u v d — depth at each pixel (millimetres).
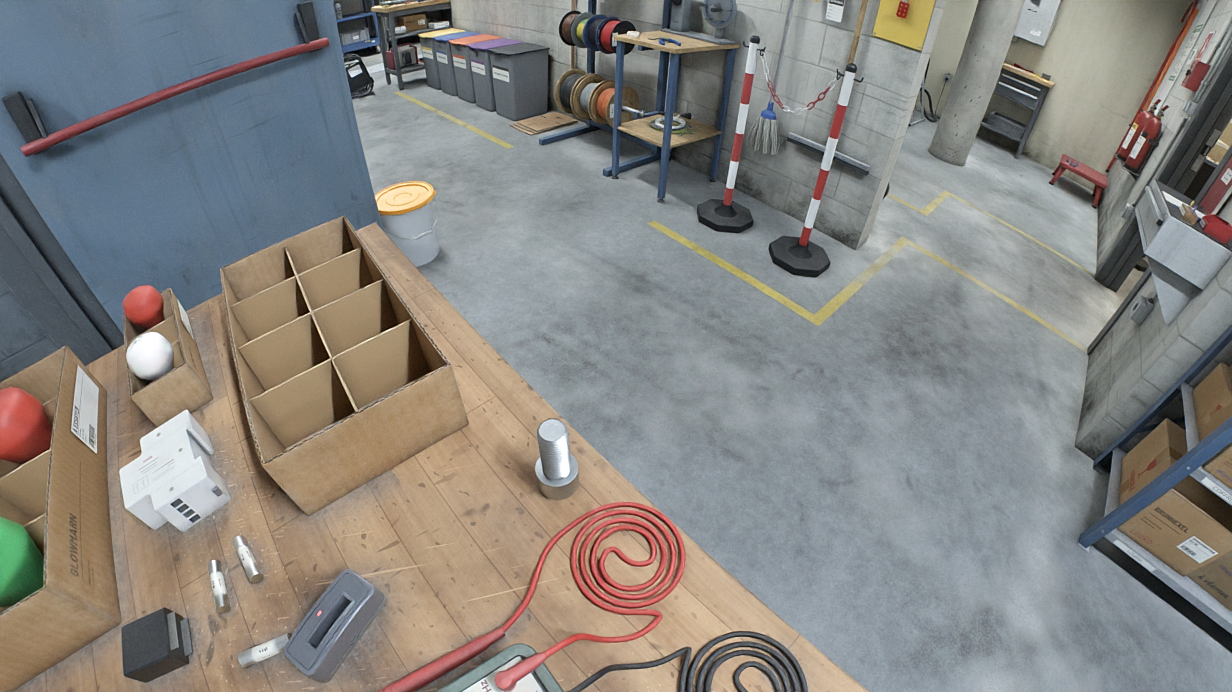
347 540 297
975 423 1538
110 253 995
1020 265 2394
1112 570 1097
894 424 1528
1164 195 1139
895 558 1185
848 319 1911
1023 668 929
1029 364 1780
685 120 2606
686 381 1628
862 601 1102
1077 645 949
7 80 619
